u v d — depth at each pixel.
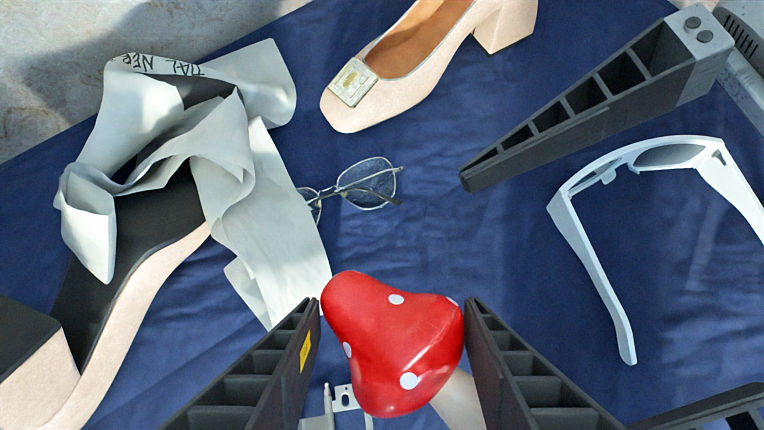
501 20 0.429
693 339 0.352
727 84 0.149
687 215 0.392
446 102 0.450
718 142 0.366
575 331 0.358
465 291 0.375
